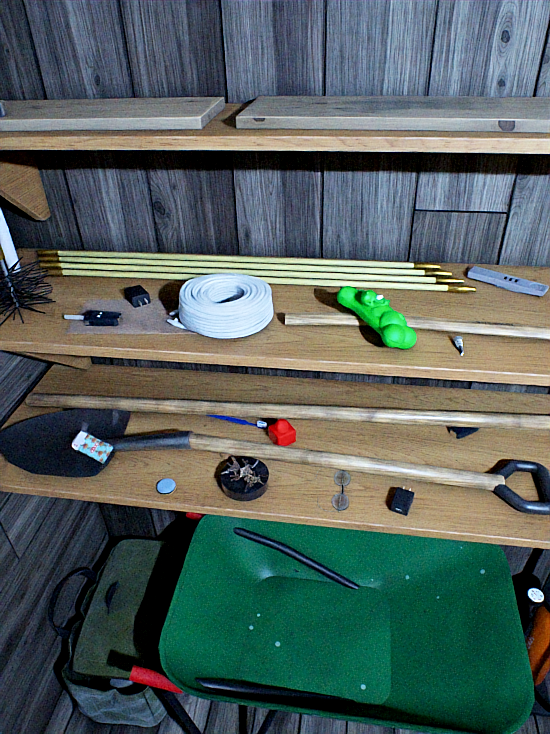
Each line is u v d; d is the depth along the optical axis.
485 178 1.063
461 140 0.782
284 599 1.587
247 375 1.435
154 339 0.961
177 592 1.401
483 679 1.255
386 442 1.214
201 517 1.635
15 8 1.012
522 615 1.862
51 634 1.629
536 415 1.150
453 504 1.067
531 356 0.882
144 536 1.955
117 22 1.000
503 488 1.060
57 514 1.621
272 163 1.110
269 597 1.594
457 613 1.416
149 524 1.907
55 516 1.611
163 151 1.129
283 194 1.144
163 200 1.193
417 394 1.348
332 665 1.429
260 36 0.979
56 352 0.969
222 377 1.431
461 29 0.926
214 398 1.361
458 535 1.015
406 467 1.089
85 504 1.793
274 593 1.604
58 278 1.174
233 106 1.023
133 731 1.610
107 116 0.893
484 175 1.060
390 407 1.311
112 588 1.642
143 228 1.240
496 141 0.776
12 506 1.396
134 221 1.233
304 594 1.598
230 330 0.928
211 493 1.111
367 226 1.157
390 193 1.108
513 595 1.359
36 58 1.062
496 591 1.392
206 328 0.931
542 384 0.851
